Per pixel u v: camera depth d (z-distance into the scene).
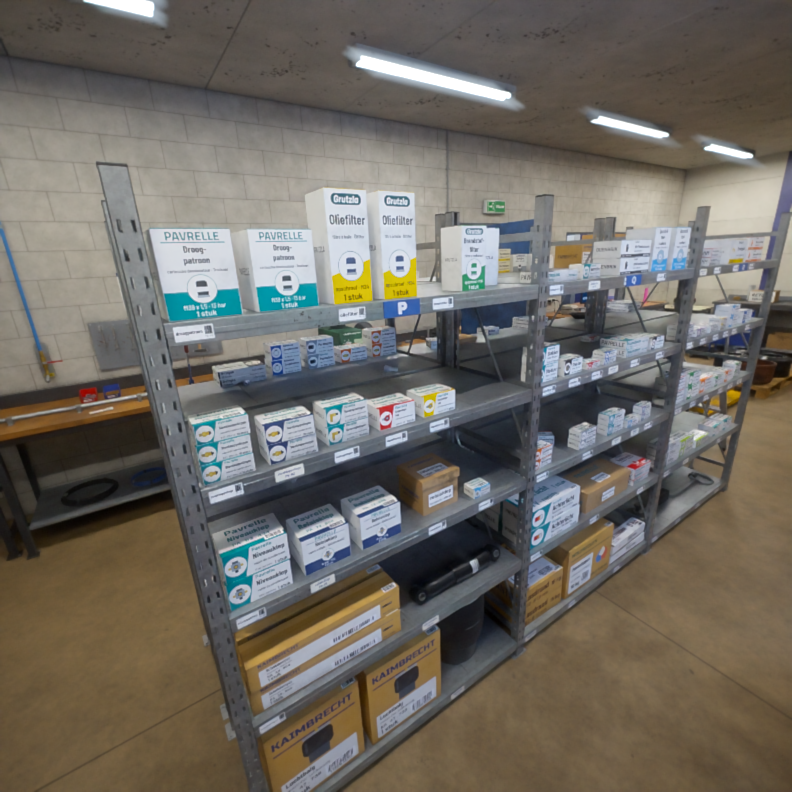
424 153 4.526
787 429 4.201
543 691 1.793
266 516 1.190
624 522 2.535
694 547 2.611
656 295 8.140
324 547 1.202
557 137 5.127
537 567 2.078
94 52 2.674
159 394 0.838
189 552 1.415
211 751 1.627
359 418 1.165
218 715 1.757
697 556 2.533
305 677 1.276
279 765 1.297
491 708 1.735
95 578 2.582
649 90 3.747
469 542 1.905
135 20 2.356
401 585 1.671
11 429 2.629
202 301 0.865
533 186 5.567
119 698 1.846
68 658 2.050
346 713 1.418
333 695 1.367
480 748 1.595
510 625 2.015
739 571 2.402
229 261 0.877
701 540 2.670
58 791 1.523
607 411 2.014
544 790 1.462
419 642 1.544
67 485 3.334
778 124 5.007
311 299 1.004
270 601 1.110
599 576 2.293
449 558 1.809
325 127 3.878
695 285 2.078
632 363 1.910
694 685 1.789
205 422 0.929
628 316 3.119
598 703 1.735
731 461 3.118
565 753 1.567
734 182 7.132
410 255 1.123
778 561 2.464
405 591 1.640
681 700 1.732
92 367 3.311
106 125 3.014
